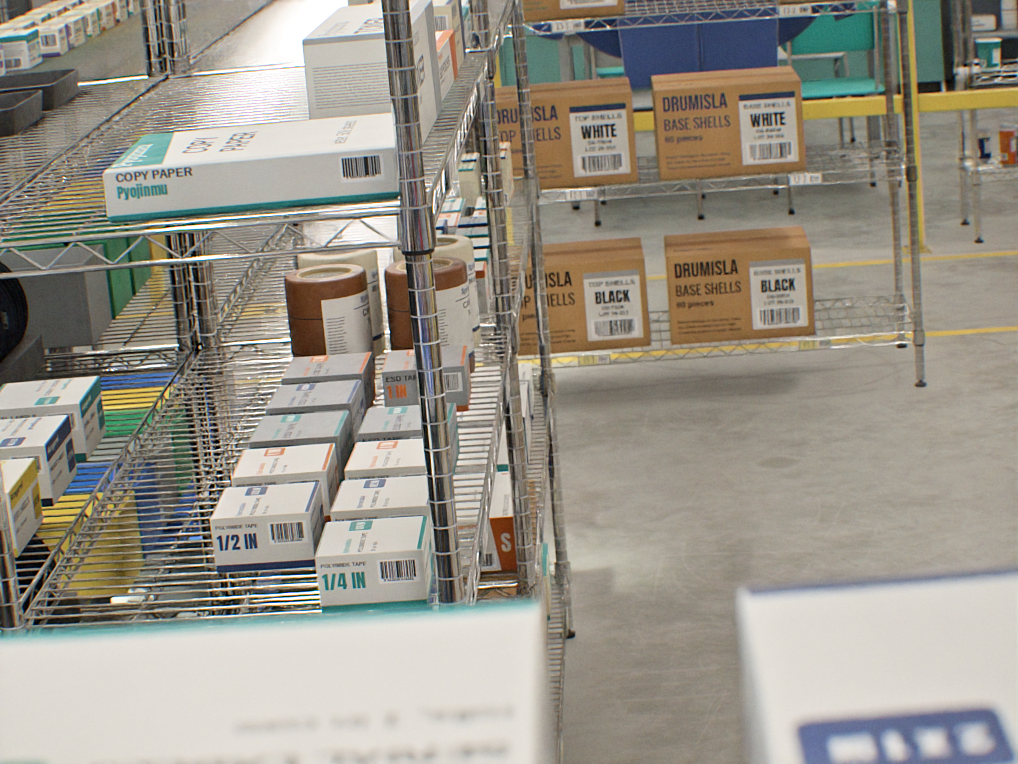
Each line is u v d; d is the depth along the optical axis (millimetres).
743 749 4178
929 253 8032
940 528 5245
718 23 7887
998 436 5886
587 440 6177
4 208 2326
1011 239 8149
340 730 418
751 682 444
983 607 448
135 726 427
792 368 6704
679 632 4772
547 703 465
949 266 7812
